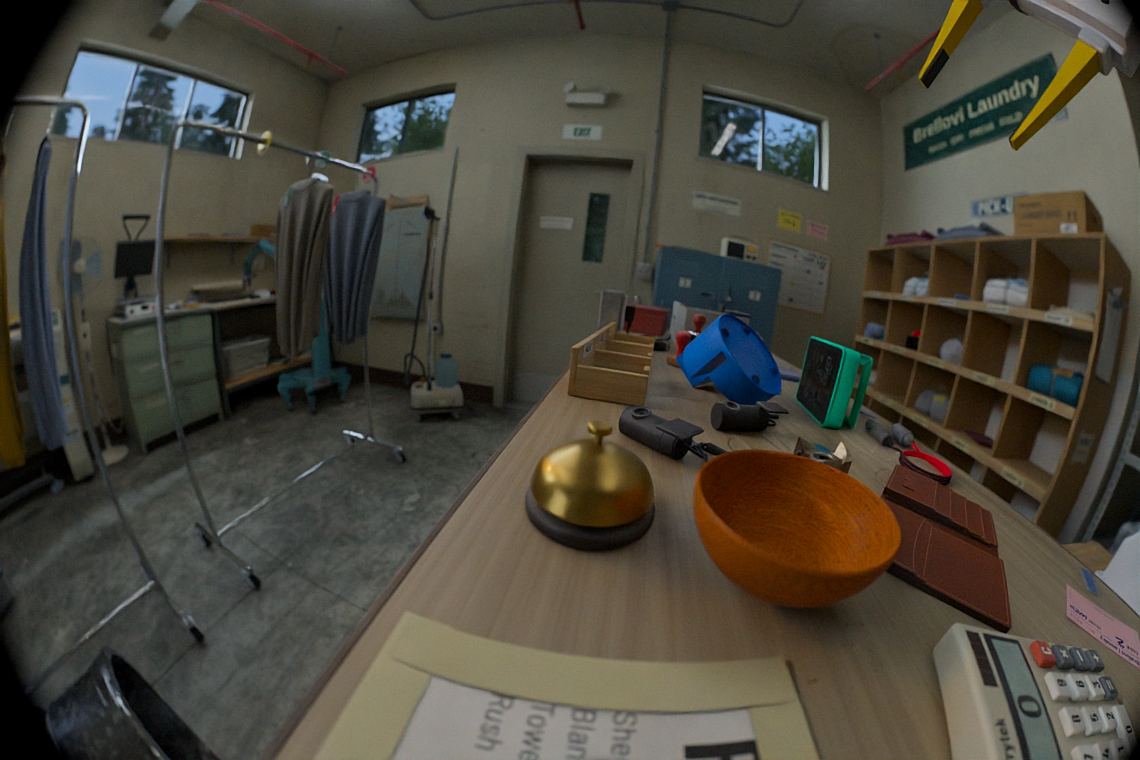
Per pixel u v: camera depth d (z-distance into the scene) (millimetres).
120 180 644
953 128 1136
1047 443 709
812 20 1304
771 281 2045
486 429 2483
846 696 89
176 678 296
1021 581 113
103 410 838
